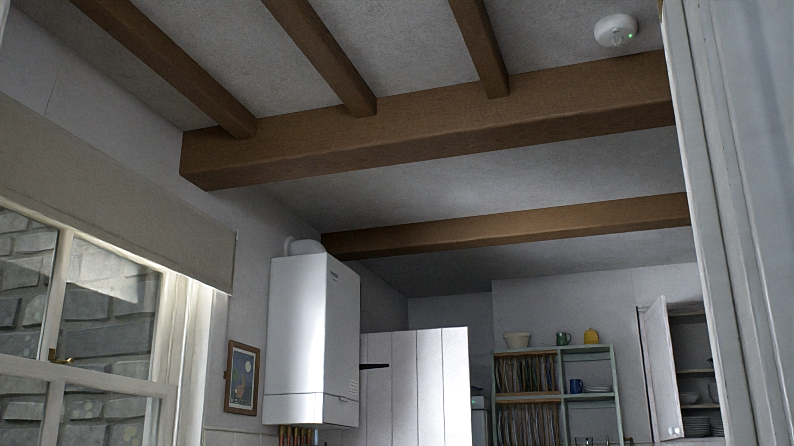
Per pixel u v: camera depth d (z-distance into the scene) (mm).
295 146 2371
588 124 2152
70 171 1900
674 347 4340
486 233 3356
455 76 2207
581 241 3793
